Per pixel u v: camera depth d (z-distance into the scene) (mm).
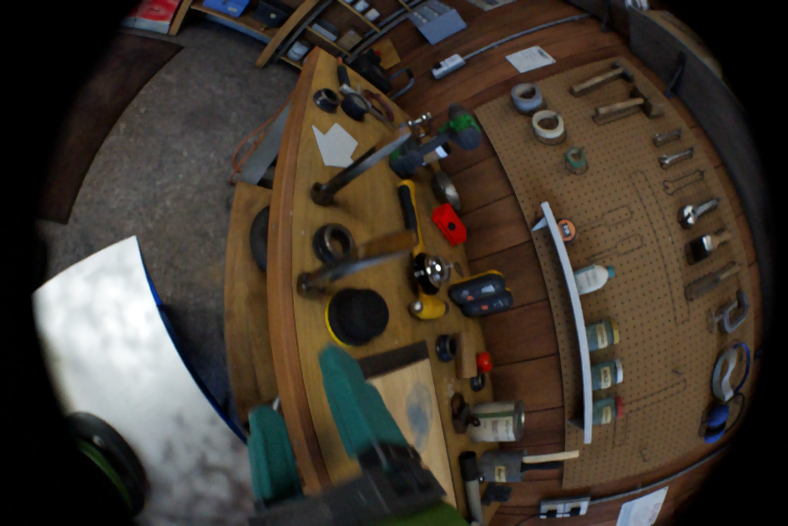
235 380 596
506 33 707
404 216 517
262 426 108
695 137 216
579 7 405
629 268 425
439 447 326
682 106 229
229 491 168
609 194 471
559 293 551
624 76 369
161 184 627
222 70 919
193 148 785
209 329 735
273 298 247
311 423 208
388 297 390
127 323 154
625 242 437
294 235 276
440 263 412
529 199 631
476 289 527
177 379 202
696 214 250
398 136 245
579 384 465
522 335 622
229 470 194
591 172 507
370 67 782
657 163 352
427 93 973
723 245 183
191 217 766
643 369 346
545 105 595
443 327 505
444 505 57
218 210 899
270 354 717
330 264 224
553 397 522
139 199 520
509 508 469
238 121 1052
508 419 412
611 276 421
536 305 610
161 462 104
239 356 644
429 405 346
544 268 587
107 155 313
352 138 442
